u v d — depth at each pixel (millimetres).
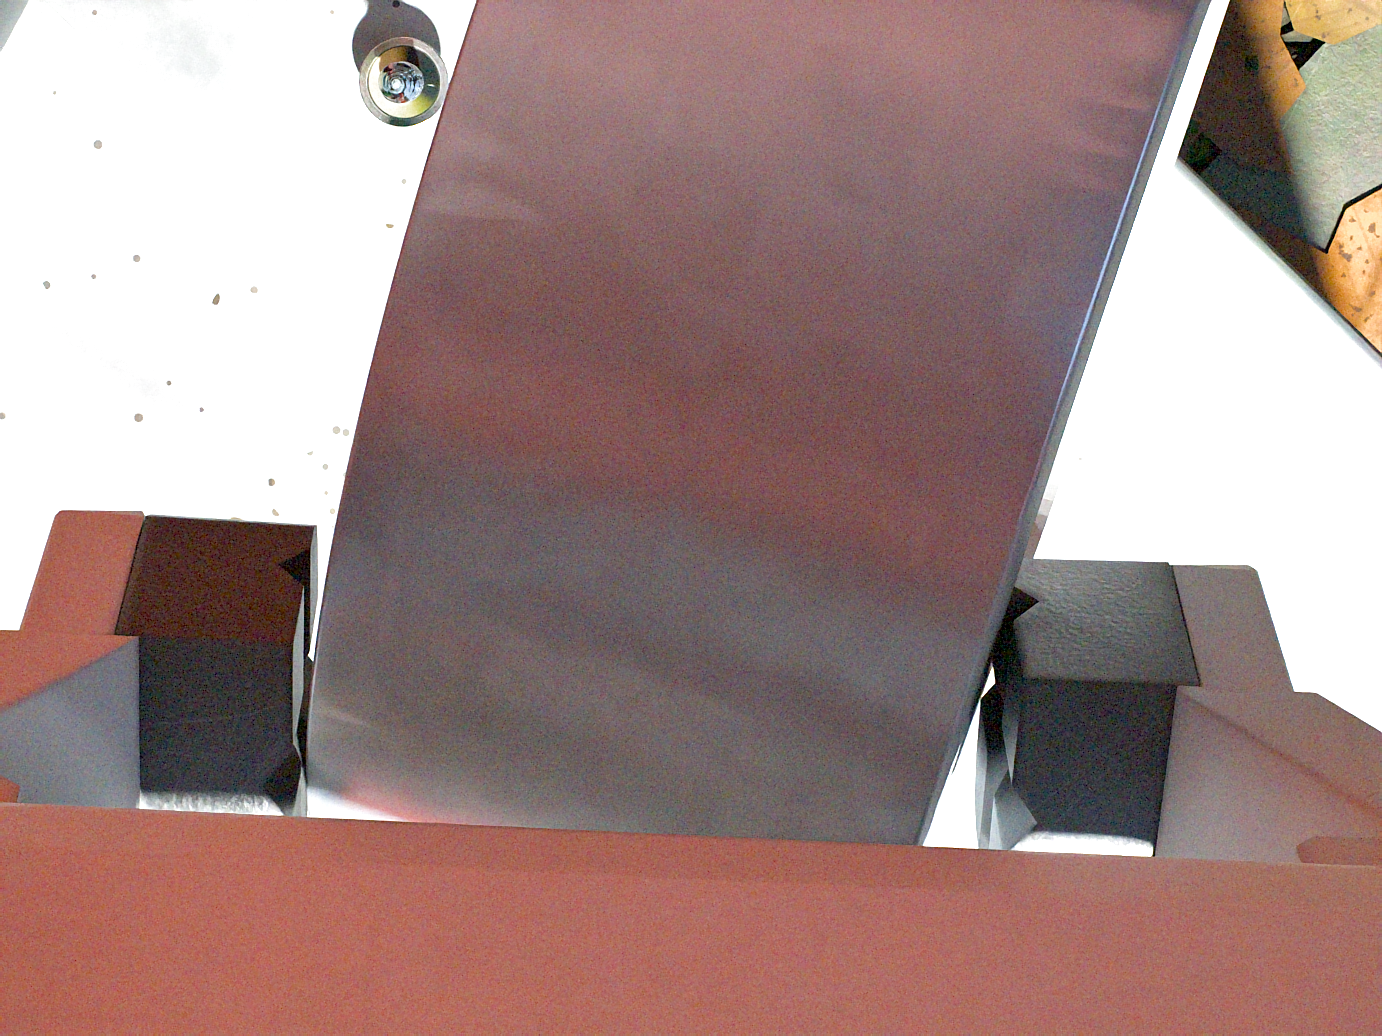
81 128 495
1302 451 501
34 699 198
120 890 166
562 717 198
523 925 165
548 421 189
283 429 500
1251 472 502
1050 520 266
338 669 201
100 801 206
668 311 186
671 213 185
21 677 199
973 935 166
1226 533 503
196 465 500
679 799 199
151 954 162
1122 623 213
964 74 183
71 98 495
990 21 183
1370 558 503
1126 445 501
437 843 172
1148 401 501
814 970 163
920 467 185
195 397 499
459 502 192
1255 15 1326
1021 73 183
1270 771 200
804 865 171
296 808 214
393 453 191
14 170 496
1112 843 211
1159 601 215
